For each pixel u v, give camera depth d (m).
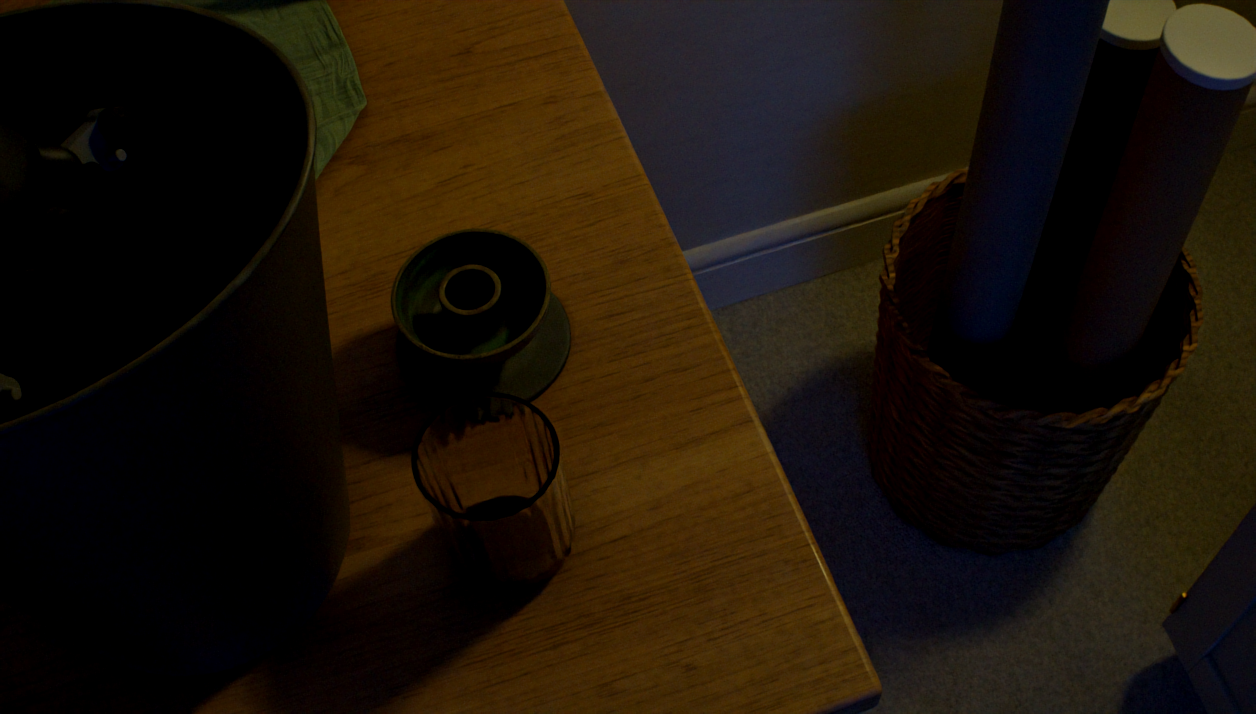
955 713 1.498
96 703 0.712
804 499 1.631
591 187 0.865
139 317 0.702
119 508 0.533
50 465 0.487
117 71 0.584
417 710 0.707
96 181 0.642
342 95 0.907
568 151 0.879
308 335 0.567
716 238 1.660
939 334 1.379
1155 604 1.548
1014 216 1.174
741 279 1.722
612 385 0.797
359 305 0.829
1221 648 1.332
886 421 1.498
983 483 1.427
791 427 1.677
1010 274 1.250
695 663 0.716
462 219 0.856
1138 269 1.176
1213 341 1.714
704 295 1.725
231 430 0.542
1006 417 1.277
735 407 0.787
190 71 0.576
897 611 1.560
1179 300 1.377
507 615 0.732
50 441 0.475
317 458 0.637
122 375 0.464
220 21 0.544
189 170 0.633
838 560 1.593
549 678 0.714
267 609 0.682
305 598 0.710
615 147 0.879
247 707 0.710
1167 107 1.014
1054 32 0.982
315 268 0.555
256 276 0.492
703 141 1.500
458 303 0.788
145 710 0.709
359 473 0.775
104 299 0.694
